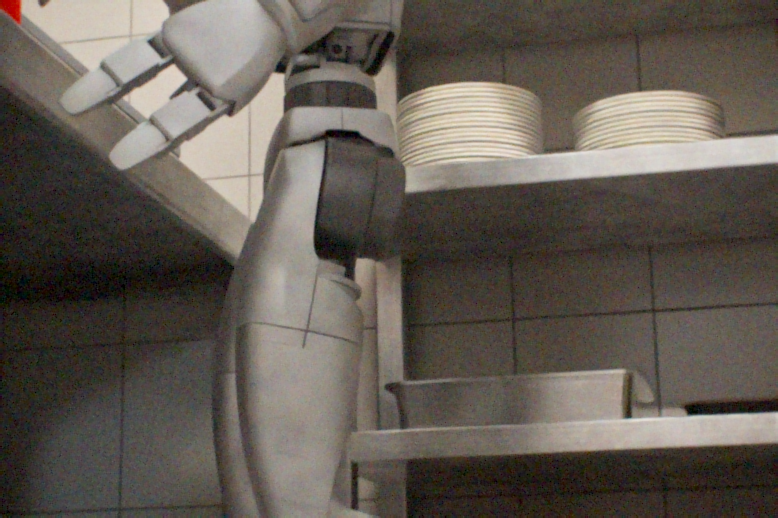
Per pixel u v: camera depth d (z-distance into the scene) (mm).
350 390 1223
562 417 1872
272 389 1207
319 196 1251
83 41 2495
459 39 2288
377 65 1509
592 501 2143
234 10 1181
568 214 2038
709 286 2175
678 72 2258
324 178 1249
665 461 1923
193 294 2350
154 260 2265
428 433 1850
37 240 2143
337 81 1400
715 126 1985
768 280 2158
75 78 1618
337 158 1259
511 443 1825
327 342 1219
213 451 2284
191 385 2316
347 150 1269
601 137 1981
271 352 1211
